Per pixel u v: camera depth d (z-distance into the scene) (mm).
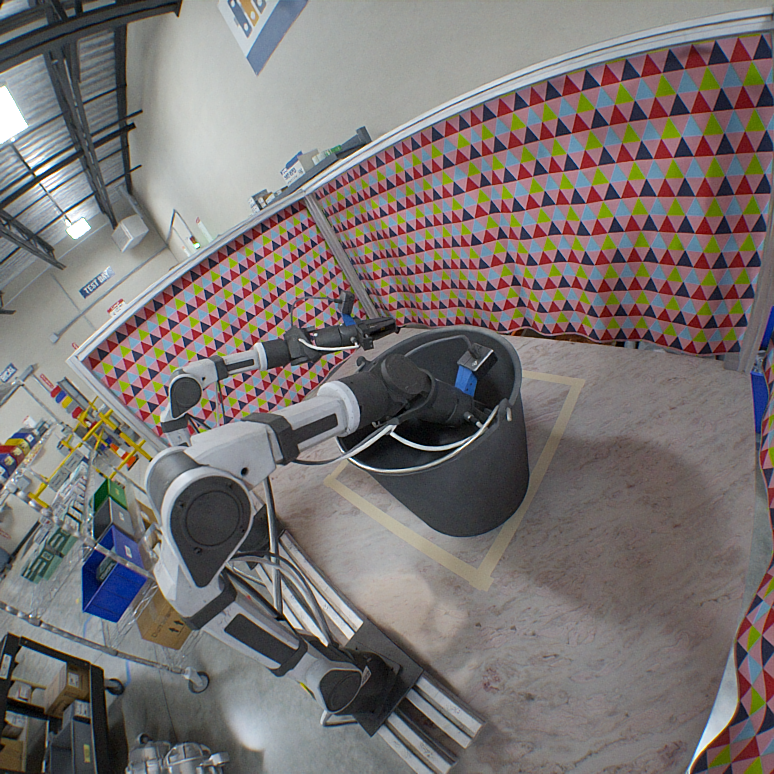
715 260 397
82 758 546
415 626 427
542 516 480
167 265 6073
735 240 356
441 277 933
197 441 207
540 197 570
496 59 777
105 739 707
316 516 693
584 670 283
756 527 691
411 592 475
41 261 4037
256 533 623
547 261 667
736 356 450
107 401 625
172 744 823
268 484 336
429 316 1076
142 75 1862
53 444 4678
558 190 533
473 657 357
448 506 415
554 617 354
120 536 1129
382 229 914
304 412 265
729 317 443
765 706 115
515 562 443
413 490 389
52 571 705
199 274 793
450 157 616
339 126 1378
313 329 645
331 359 1190
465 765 243
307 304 1063
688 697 194
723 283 412
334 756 725
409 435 648
